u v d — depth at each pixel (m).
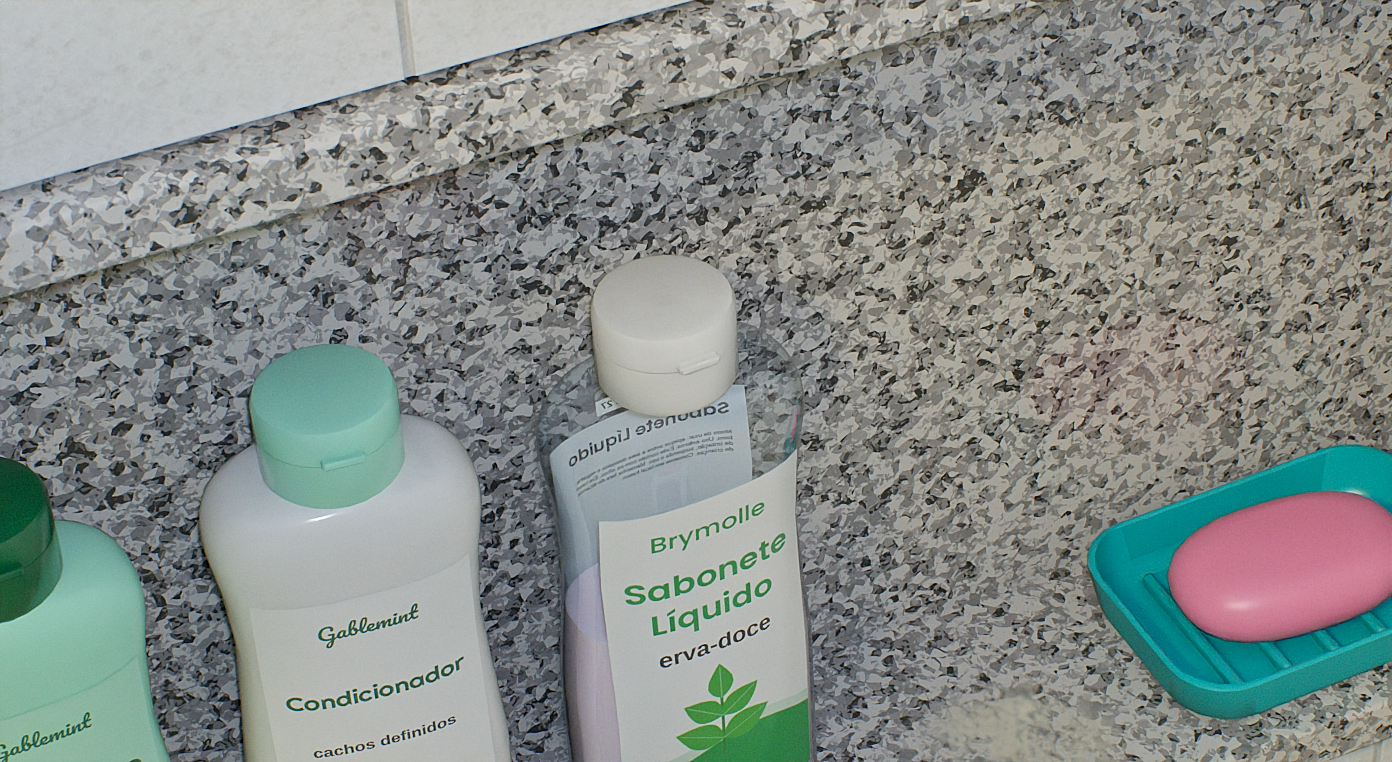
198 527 1.004
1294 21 1.058
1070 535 1.158
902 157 1.027
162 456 0.983
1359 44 1.075
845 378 1.072
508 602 1.072
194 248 0.944
